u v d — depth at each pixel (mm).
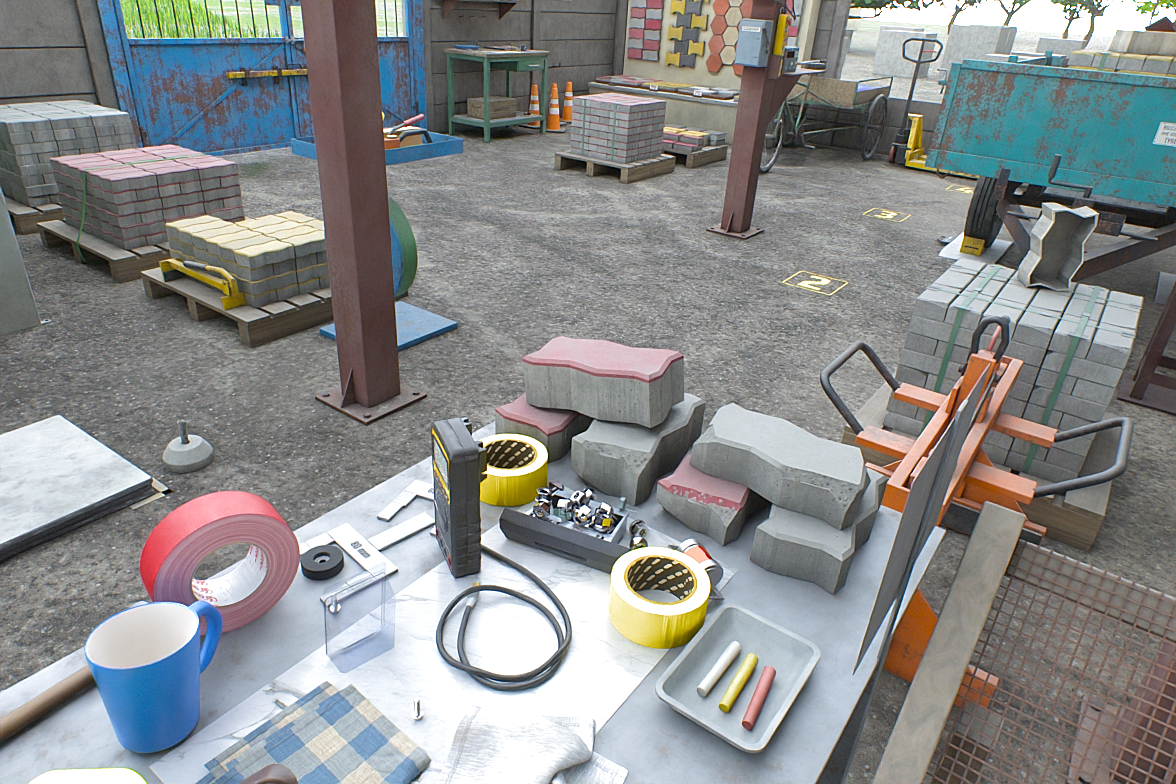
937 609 2083
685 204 6010
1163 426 3113
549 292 4095
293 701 759
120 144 4813
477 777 693
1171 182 3318
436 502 928
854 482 949
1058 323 2387
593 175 6725
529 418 1165
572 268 4470
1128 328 2342
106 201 3892
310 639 832
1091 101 3386
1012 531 764
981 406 1777
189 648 678
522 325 3674
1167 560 2331
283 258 3392
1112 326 2341
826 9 8467
